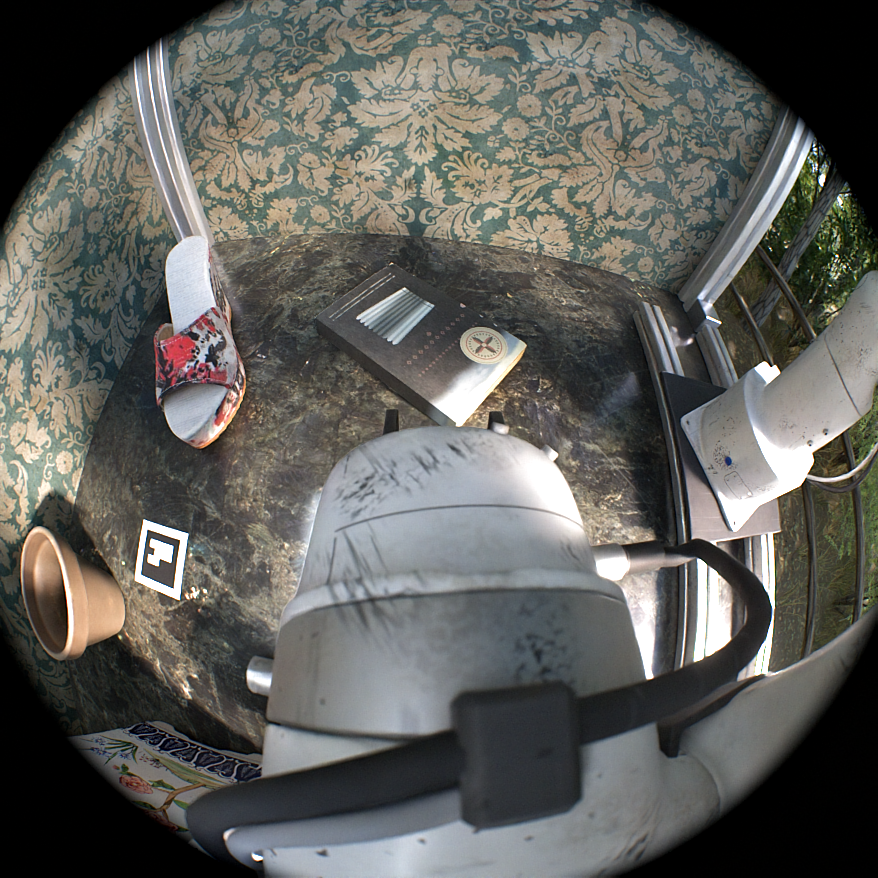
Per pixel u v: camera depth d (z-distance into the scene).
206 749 0.137
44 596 0.123
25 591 0.098
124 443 0.268
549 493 0.080
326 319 0.321
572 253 0.416
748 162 0.188
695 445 0.271
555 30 0.136
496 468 0.080
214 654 0.202
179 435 0.233
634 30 0.099
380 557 0.062
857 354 0.090
